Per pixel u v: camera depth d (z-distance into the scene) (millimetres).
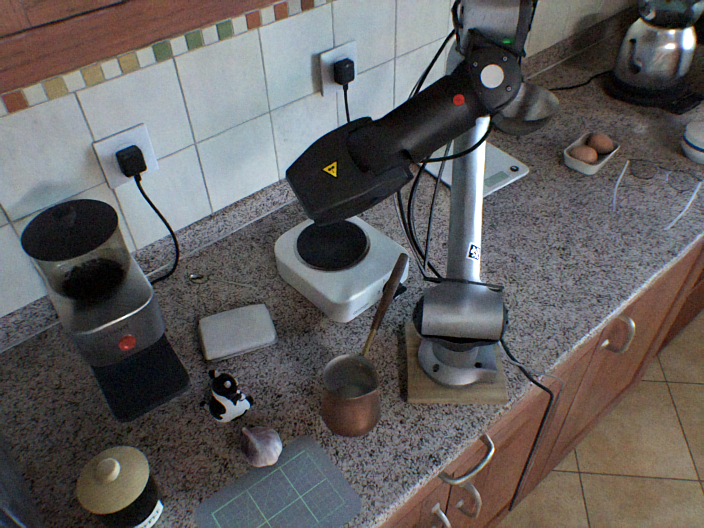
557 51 1541
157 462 799
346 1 1031
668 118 1365
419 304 808
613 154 1235
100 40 488
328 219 696
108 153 884
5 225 853
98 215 719
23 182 835
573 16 1527
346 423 797
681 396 1873
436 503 996
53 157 843
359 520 736
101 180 911
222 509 748
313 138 1156
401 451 800
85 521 745
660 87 1366
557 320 953
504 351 867
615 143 1252
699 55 1579
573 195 1177
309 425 832
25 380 900
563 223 1118
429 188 1206
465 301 786
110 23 486
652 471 1702
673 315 1536
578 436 1596
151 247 1030
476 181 823
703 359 1970
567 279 1016
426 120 635
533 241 1086
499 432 1016
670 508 1626
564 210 1145
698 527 1588
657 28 1309
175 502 759
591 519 1611
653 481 1681
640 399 1870
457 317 786
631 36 1355
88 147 869
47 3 448
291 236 1028
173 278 1045
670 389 1892
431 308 790
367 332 947
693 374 1929
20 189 837
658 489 1664
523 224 1120
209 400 866
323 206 643
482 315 782
